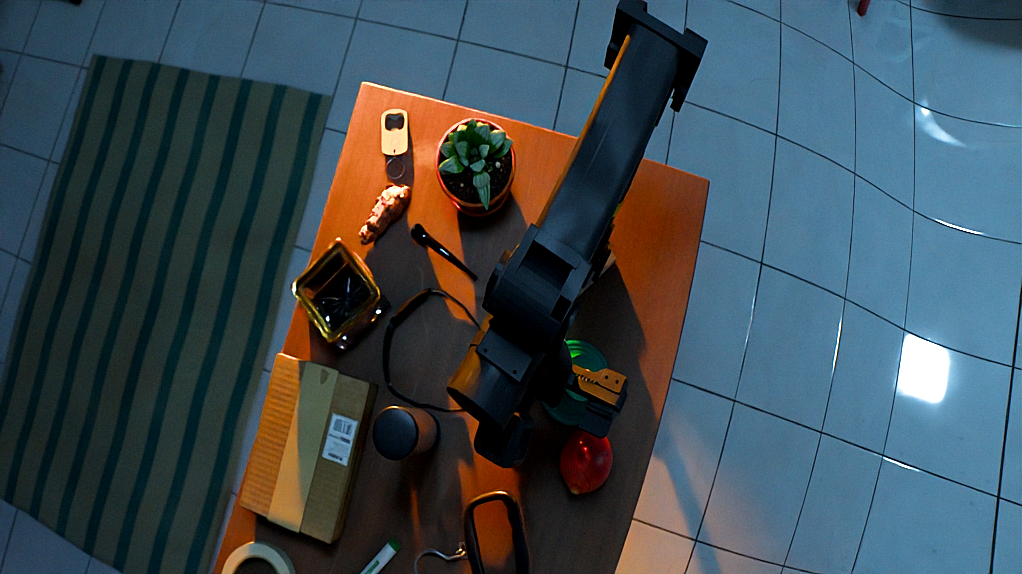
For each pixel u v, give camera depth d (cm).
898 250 114.9
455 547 88.2
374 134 105.0
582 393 63.1
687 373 140.0
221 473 179.4
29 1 245.5
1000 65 107.9
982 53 109.7
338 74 190.4
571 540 82.3
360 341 99.4
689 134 149.6
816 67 135.7
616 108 51.7
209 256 194.2
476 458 89.7
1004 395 97.0
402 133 102.6
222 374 185.3
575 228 51.4
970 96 109.2
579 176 52.0
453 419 92.0
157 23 219.1
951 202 107.7
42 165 226.0
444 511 89.8
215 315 189.8
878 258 118.9
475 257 95.3
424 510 90.9
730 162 144.0
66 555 193.3
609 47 57.5
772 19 143.5
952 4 114.0
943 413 101.0
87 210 214.2
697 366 139.3
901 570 98.6
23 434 207.1
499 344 56.7
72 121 224.6
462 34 178.4
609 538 80.3
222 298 190.0
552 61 167.3
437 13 182.4
